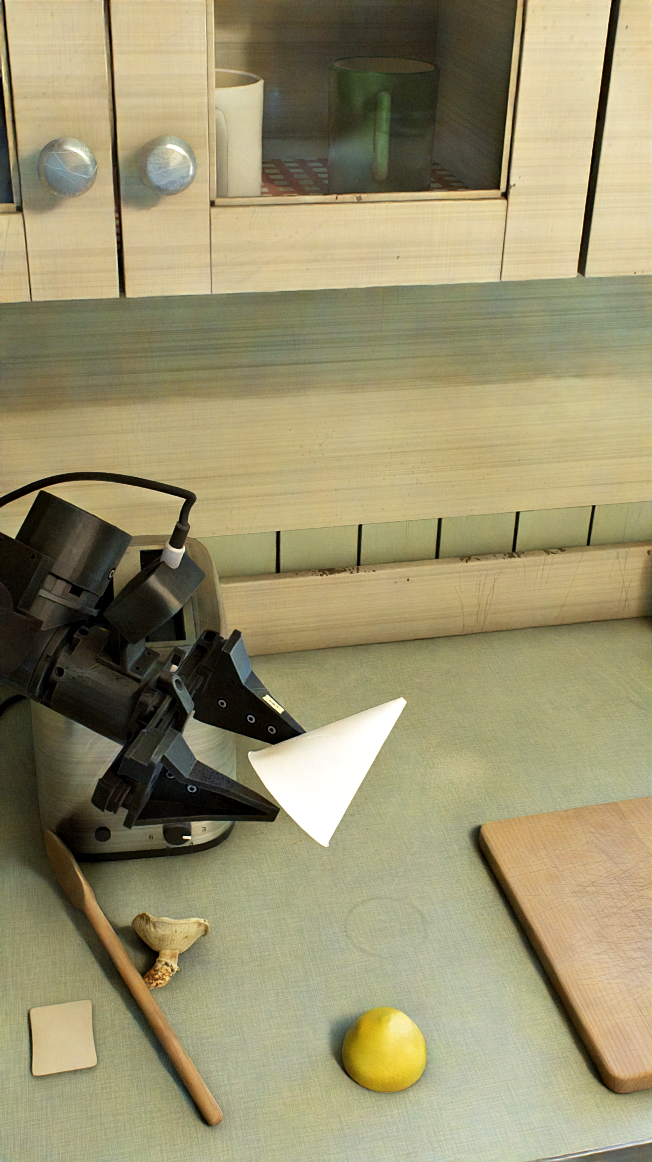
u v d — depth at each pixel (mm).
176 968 968
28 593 740
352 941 1010
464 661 1351
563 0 788
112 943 970
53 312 1140
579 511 1370
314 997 961
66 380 1174
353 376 1235
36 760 1054
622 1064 895
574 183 848
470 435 1295
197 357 1191
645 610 1433
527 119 820
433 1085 897
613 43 810
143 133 773
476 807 1151
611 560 1388
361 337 1217
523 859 1069
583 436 1325
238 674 799
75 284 809
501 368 1265
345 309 1199
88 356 1167
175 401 1207
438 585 1354
